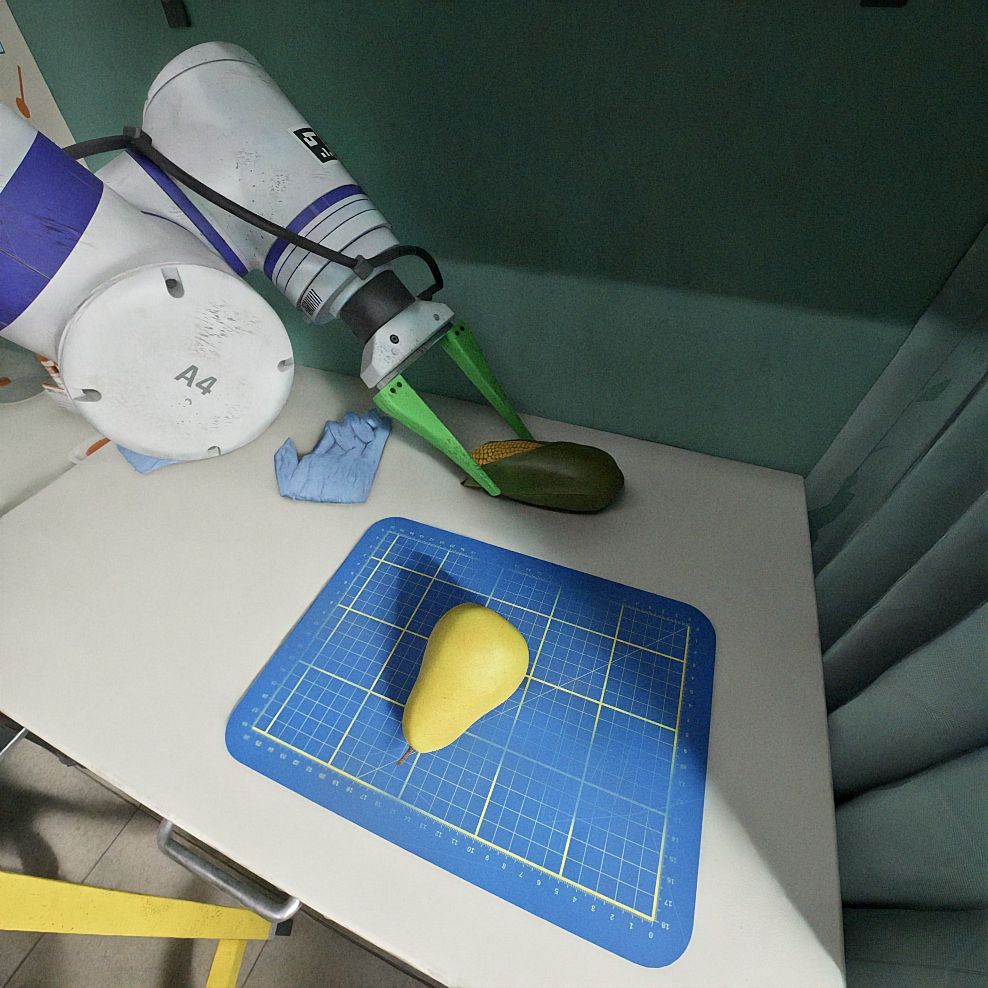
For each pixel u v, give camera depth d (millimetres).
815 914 236
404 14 341
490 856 256
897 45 263
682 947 228
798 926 233
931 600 295
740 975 221
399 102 383
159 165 272
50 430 727
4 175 166
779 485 460
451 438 389
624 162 354
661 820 266
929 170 293
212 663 340
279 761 292
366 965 814
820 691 318
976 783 209
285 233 286
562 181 379
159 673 335
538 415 549
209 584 389
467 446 509
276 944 834
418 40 349
